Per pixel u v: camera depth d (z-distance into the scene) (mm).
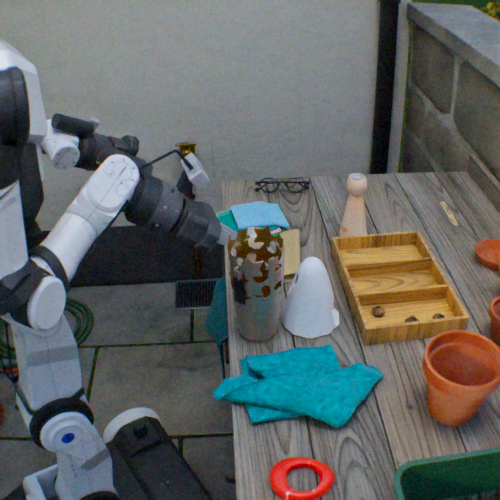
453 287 1190
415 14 1939
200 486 1544
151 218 984
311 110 2241
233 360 1036
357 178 1294
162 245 2533
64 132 1258
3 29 1964
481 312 1121
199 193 2408
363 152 2354
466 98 1637
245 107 2217
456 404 847
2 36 1978
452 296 1111
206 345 2291
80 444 1180
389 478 818
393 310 1125
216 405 2035
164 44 2058
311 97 2212
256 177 2386
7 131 651
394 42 2026
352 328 1098
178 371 2176
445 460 737
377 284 1194
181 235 1015
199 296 2543
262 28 2051
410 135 2228
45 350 1050
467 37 1578
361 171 2401
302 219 1424
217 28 2040
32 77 789
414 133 2143
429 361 859
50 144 1230
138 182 978
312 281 1041
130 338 2329
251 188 1558
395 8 1954
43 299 772
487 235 1350
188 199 1065
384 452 859
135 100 2169
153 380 2137
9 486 1725
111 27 2006
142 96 2162
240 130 2268
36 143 854
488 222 1399
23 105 641
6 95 633
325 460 852
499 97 1422
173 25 2022
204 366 2196
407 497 760
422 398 946
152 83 2137
